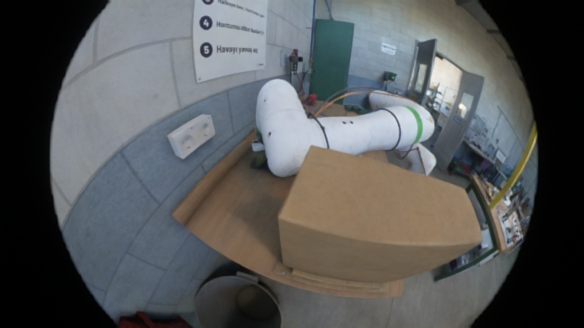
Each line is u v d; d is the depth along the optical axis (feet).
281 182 1.746
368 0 3.677
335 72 4.565
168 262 0.863
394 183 0.429
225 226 1.216
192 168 1.245
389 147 0.952
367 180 0.439
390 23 4.235
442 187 0.401
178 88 0.829
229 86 1.439
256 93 2.043
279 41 2.057
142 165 0.670
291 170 0.805
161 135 0.812
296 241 0.411
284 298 2.323
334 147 0.792
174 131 0.916
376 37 5.282
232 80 1.446
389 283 0.746
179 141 0.898
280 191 1.634
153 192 0.794
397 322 1.158
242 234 1.177
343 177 0.447
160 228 0.847
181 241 1.116
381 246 0.284
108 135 0.331
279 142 0.763
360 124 0.848
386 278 0.594
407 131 0.861
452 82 9.732
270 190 1.636
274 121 0.811
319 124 0.800
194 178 1.295
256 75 1.866
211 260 1.692
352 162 0.512
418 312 1.109
